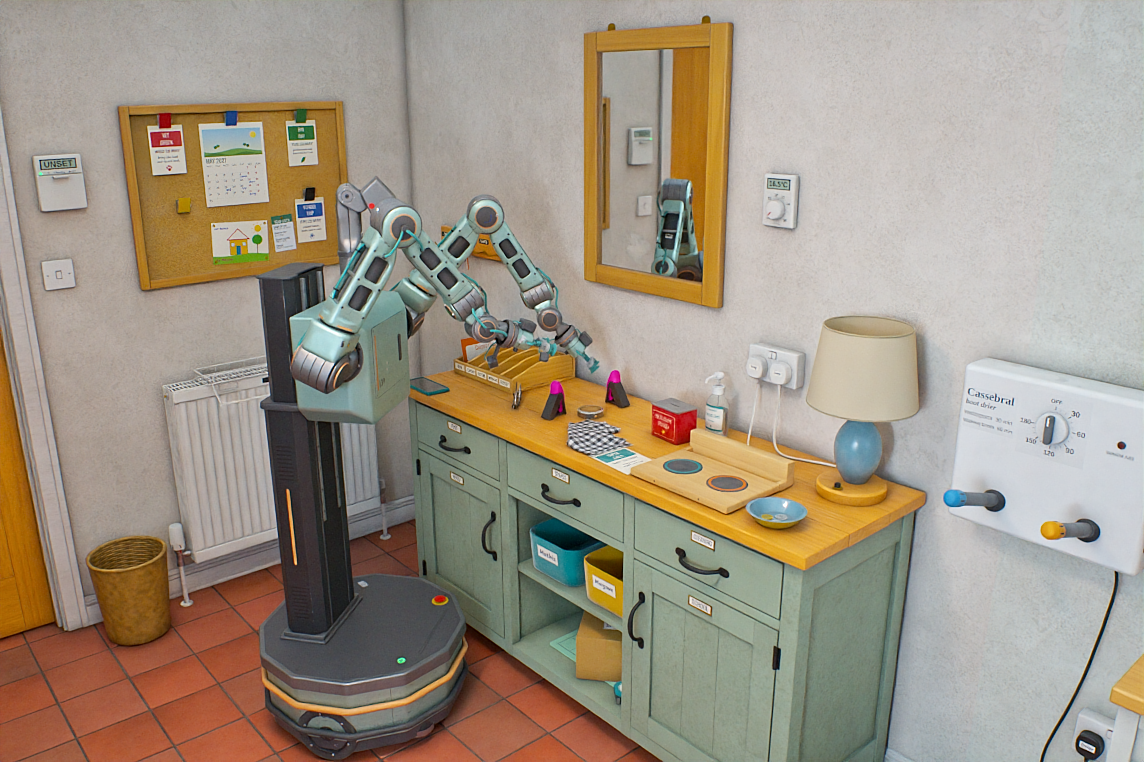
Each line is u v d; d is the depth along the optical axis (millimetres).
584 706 2608
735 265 2361
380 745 2385
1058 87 1689
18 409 2766
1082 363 1755
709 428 2390
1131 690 1380
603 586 2373
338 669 2345
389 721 2369
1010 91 1758
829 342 1925
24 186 2619
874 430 1992
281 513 2371
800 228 2190
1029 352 1830
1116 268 1675
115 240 2816
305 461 2330
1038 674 1941
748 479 2076
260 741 2458
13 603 2904
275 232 3132
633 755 2408
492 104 2990
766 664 1929
